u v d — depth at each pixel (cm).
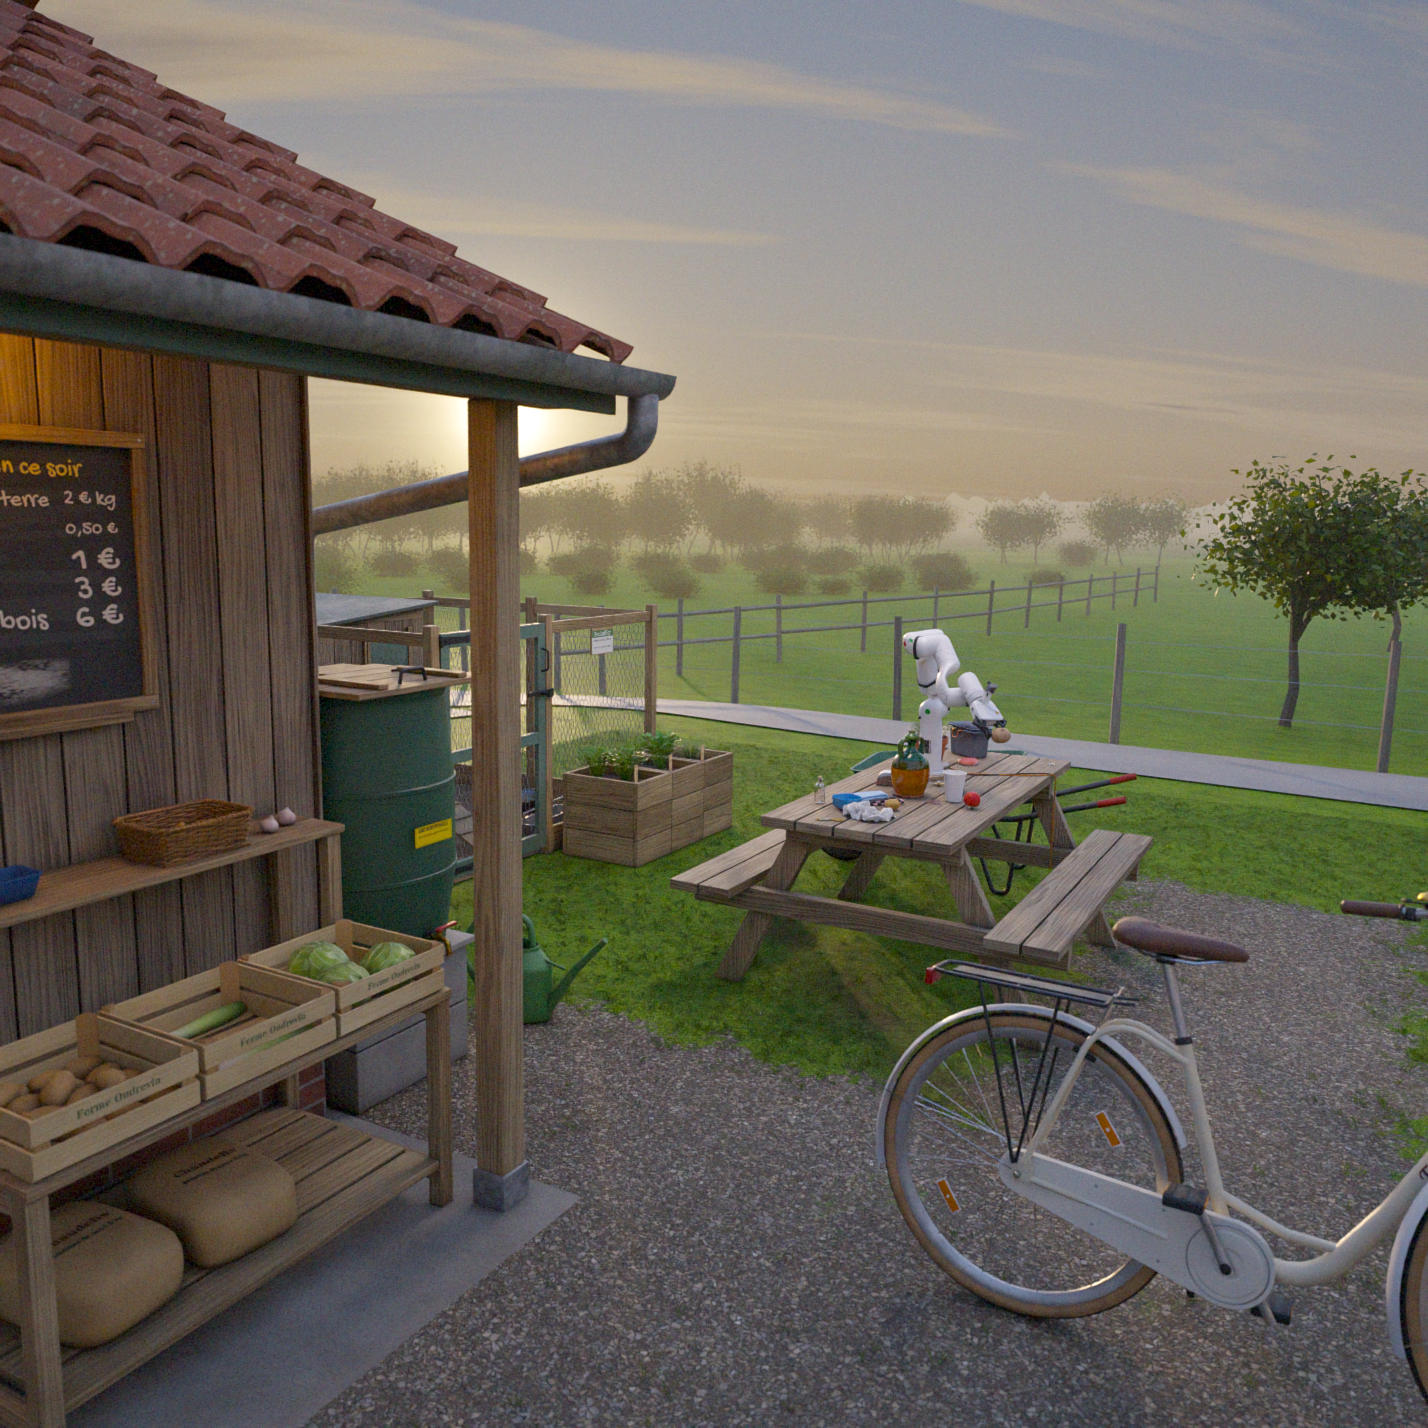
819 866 640.6
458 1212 317.0
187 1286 264.7
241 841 300.1
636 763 653.6
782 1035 430.4
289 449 328.4
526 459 321.9
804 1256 301.5
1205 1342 272.9
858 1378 259.2
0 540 262.0
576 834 647.4
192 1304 257.6
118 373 283.2
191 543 304.6
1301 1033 440.9
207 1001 289.0
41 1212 219.7
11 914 248.5
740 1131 362.5
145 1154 310.0
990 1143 358.4
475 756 302.2
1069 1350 269.3
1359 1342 273.9
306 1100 356.5
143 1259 250.9
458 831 636.5
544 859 643.4
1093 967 502.5
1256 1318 281.5
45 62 303.6
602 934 530.2
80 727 276.4
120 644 289.1
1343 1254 248.1
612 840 636.3
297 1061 269.4
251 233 221.0
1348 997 475.7
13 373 262.1
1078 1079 400.9
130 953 300.7
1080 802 799.8
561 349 282.1
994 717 457.7
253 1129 330.6
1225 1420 249.2
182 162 254.0
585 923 544.0
